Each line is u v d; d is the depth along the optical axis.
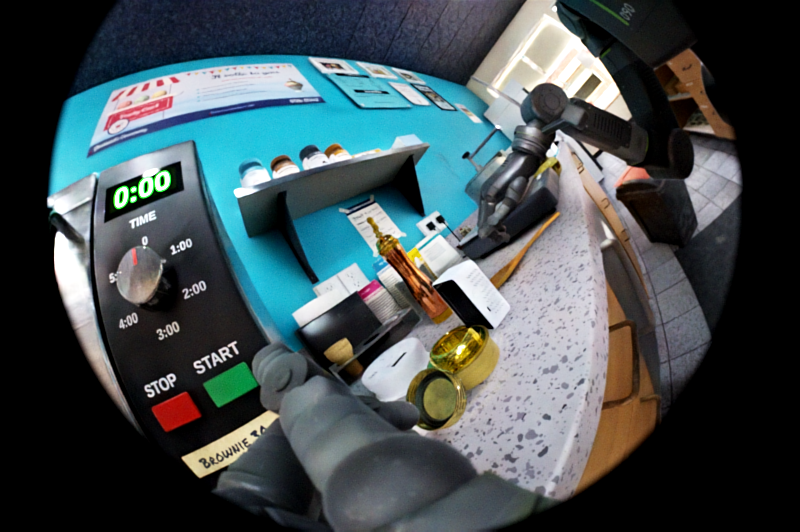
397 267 0.378
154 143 0.557
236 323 0.099
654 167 0.190
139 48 0.536
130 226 0.083
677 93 0.573
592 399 0.055
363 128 1.291
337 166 0.655
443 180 1.324
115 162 0.399
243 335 0.097
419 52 2.643
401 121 1.585
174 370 0.057
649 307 0.188
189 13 0.669
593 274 0.142
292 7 1.207
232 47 1.158
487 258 0.508
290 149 0.921
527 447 0.050
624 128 0.199
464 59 3.416
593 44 0.215
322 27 1.554
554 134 0.246
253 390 0.078
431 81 3.010
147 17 0.428
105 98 0.420
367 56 2.220
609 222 0.578
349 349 0.346
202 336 0.082
